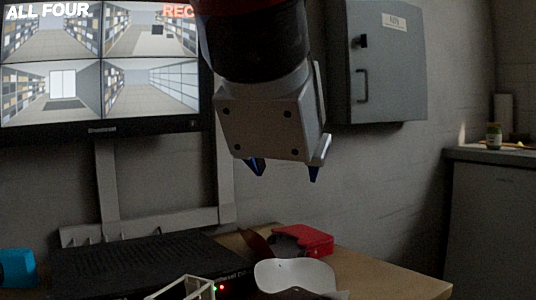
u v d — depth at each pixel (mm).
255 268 561
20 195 641
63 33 601
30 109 581
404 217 1299
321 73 1031
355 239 1161
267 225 948
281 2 244
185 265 577
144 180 789
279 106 295
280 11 247
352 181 1129
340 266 677
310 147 322
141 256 609
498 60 1695
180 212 822
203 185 866
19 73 563
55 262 553
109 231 728
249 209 938
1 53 538
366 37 956
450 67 1420
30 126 584
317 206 1059
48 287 559
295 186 1011
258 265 573
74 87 624
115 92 669
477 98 1582
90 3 622
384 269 646
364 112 1008
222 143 860
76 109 630
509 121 1596
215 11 244
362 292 567
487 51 1645
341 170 1099
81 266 548
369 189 1175
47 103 598
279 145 323
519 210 1135
